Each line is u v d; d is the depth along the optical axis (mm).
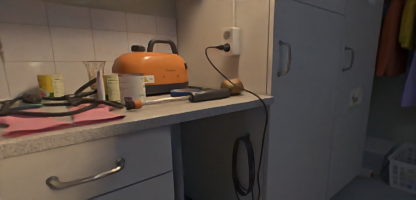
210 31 1043
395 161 1652
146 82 852
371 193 1643
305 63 985
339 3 1104
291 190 1081
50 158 434
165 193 617
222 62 1017
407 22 1486
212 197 1227
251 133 954
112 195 523
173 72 920
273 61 836
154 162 580
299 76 970
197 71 1158
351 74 1342
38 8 852
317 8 979
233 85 843
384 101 2123
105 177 506
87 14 956
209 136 1166
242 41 915
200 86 1159
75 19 932
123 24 1054
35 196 428
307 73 1009
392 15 1541
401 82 2011
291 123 986
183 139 1354
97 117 493
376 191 1668
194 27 1123
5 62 817
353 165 1628
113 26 1028
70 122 497
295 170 1076
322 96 1140
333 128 1293
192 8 1112
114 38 1039
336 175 1438
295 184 1098
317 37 1017
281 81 889
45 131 428
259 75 879
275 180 973
